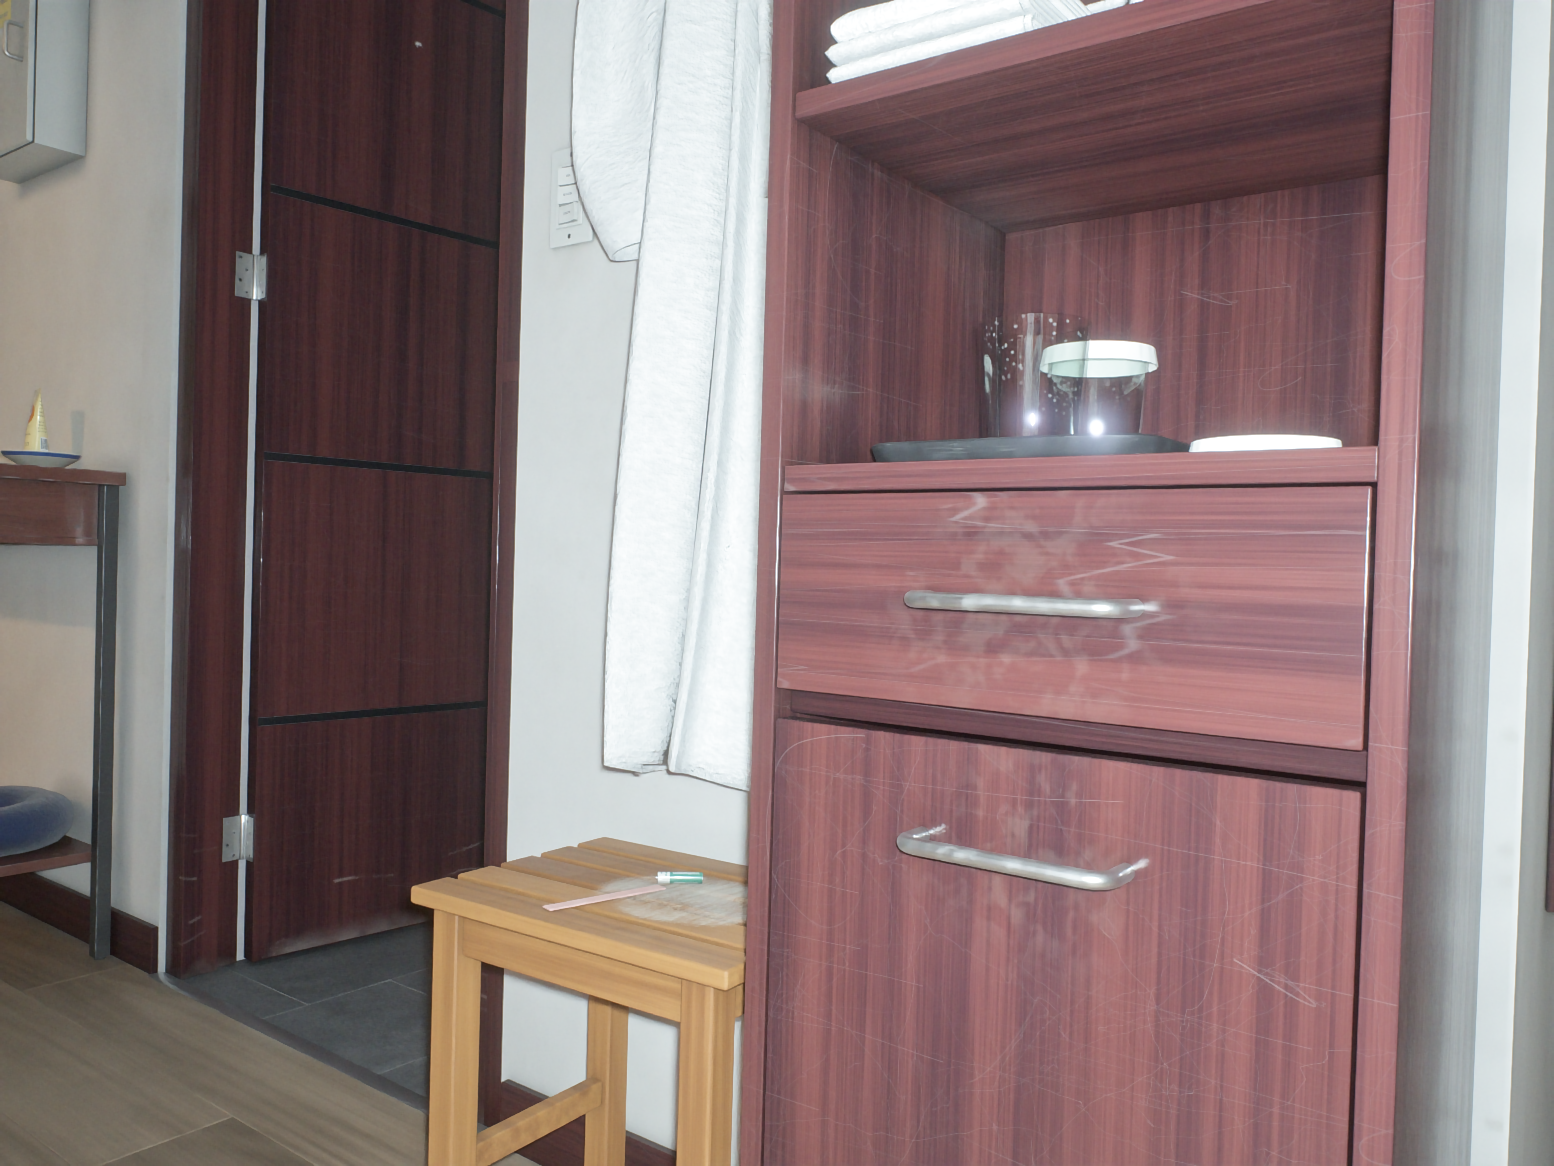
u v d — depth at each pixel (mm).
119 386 2084
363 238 2137
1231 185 896
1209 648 619
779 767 788
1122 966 646
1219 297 932
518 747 1441
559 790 1397
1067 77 709
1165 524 633
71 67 2147
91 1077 1591
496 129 2337
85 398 2166
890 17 750
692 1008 903
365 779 2172
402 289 2197
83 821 2160
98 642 2032
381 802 2197
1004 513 690
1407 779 564
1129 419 975
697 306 1120
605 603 1353
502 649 1476
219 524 1988
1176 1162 627
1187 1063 624
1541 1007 1039
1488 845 827
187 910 1965
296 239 2045
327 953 2111
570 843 1385
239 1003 1867
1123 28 653
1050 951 671
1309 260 892
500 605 1478
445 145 2254
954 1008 708
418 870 2259
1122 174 879
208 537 1974
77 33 2153
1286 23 631
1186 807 625
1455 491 662
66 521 1995
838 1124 757
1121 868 634
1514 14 821
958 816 707
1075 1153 661
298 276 2050
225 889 2029
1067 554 667
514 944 1021
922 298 931
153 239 2012
